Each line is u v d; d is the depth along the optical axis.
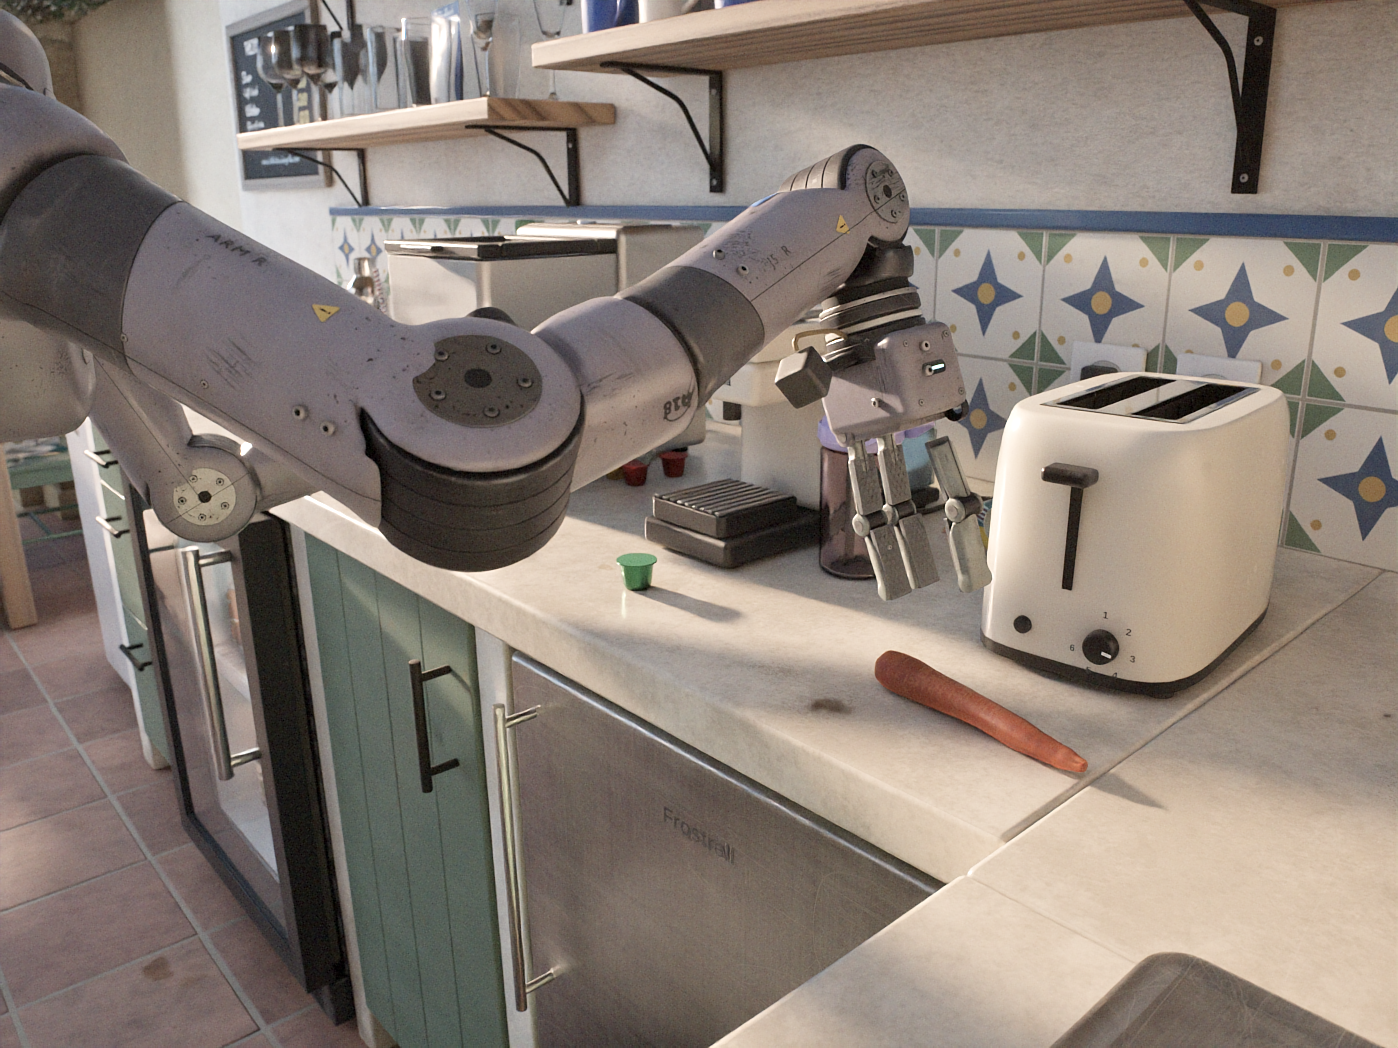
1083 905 0.529
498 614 0.966
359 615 1.281
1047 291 1.197
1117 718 0.718
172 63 3.224
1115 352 1.140
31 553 3.973
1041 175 1.186
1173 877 0.549
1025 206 1.209
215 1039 1.651
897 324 0.647
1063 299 1.184
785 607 0.918
